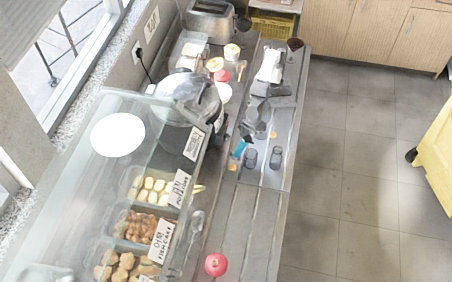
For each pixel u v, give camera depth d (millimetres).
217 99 1725
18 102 1152
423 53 3240
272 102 2146
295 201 2757
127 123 1356
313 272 2467
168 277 1505
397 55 3311
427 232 2629
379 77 3481
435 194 2798
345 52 3402
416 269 2483
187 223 1685
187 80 1759
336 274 2461
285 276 2451
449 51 3172
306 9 3150
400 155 2993
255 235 1712
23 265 1076
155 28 2129
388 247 2566
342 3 3040
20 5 1114
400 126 3158
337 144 3049
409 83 3440
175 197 1308
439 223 2668
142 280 1139
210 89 1742
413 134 3111
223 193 1831
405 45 3217
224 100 2019
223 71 2110
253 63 2349
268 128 2058
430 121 3191
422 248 2564
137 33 1912
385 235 2614
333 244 2575
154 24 2103
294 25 3699
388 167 2928
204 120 1509
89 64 1622
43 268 1072
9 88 1104
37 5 1184
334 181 2854
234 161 1936
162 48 2228
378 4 2982
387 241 2590
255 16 3673
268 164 1927
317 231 2627
